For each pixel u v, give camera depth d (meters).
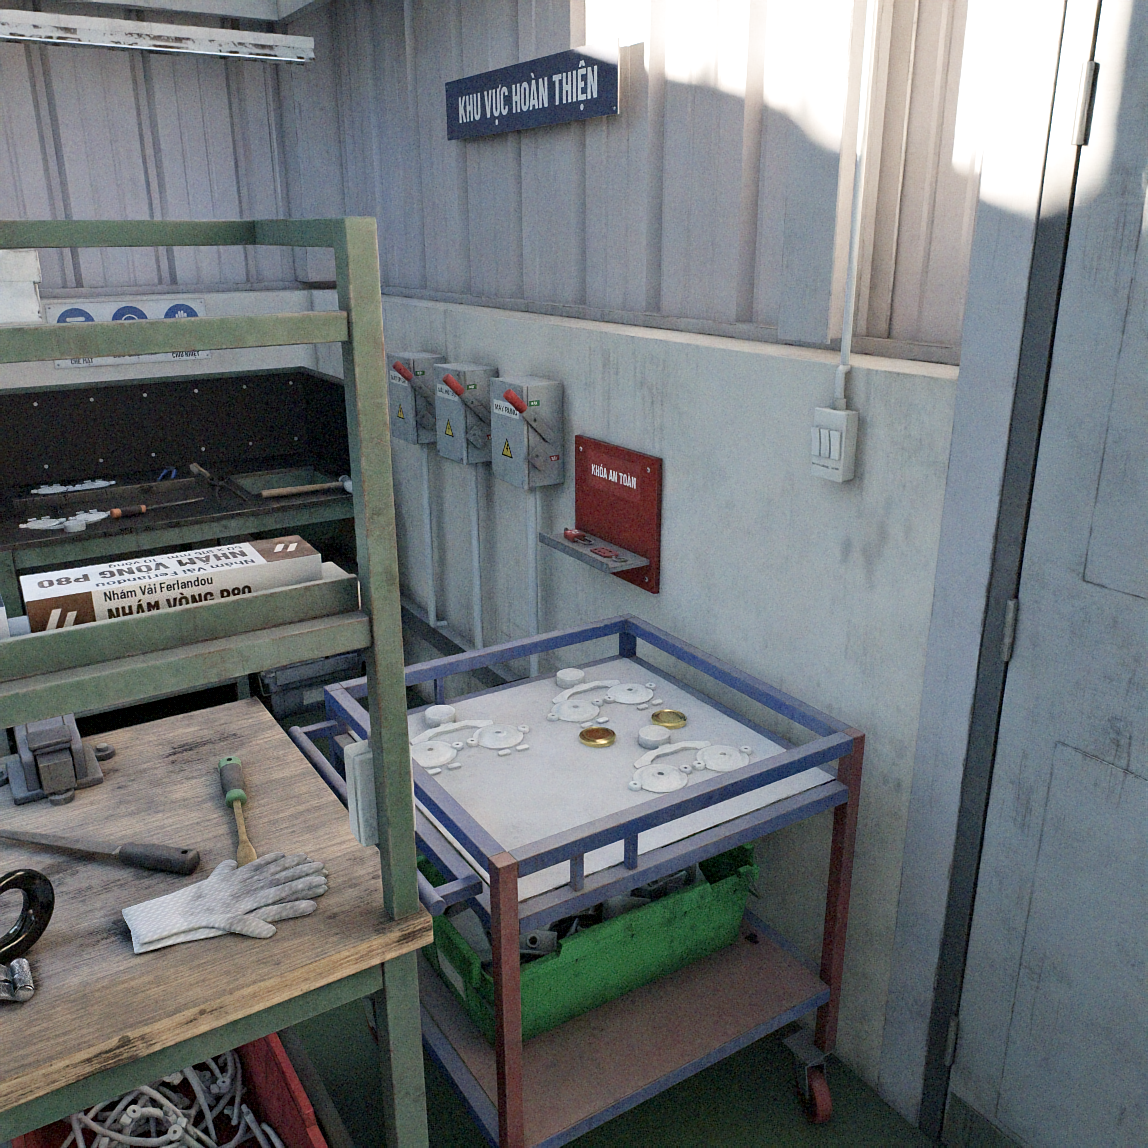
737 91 2.117
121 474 3.755
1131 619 1.432
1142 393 1.362
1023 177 1.445
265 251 4.068
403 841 1.234
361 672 3.734
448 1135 1.963
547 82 2.602
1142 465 1.378
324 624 1.115
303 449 4.101
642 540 2.377
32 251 1.135
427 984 1.926
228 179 3.925
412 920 1.262
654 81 2.347
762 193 2.150
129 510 3.192
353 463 1.095
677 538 2.288
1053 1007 1.655
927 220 1.791
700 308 2.335
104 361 3.708
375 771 1.217
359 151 3.801
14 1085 1.038
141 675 1.016
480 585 3.094
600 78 2.414
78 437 3.647
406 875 1.250
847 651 1.905
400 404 3.172
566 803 1.726
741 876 1.937
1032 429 1.507
